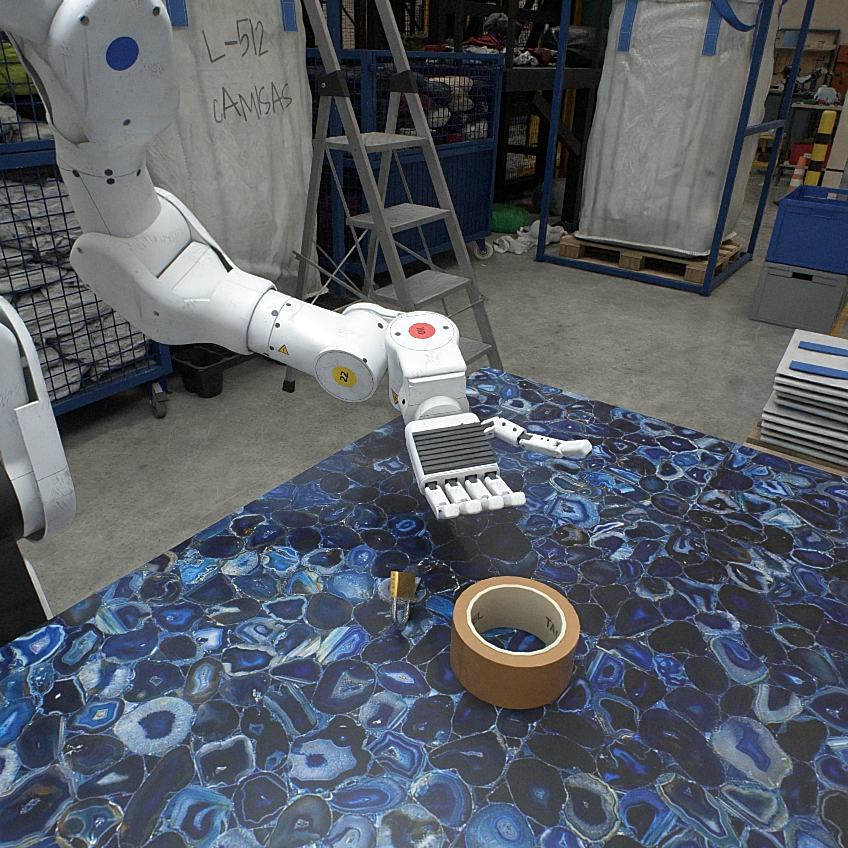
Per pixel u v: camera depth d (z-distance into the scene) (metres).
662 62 3.869
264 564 0.696
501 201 6.250
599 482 0.846
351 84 3.351
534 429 0.960
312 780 0.492
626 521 0.777
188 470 2.278
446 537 0.743
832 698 0.567
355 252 3.745
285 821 0.465
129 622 0.620
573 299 3.968
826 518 0.792
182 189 2.520
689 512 0.796
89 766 0.495
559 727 0.537
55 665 0.575
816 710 0.556
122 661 0.581
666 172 4.038
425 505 0.794
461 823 0.467
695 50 3.752
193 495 2.154
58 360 2.235
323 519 0.765
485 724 0.538
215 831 0.457
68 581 1.795
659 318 3.727
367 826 0.464
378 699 0.556
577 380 2.990
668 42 3.816
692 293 4.141
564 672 0.552
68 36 0.529
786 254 3.537
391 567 0.698
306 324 0.787
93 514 2.052
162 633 0.610
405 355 0.733
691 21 3.717
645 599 0.667
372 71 3.220
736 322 3.710
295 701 0.551
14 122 1.887
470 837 0.459
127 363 2.415
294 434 2.508
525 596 0.608
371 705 0.550
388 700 0.555
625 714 0.549
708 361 3.221
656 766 0.509
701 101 3.830
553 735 0.530
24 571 0.672
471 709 0.550
